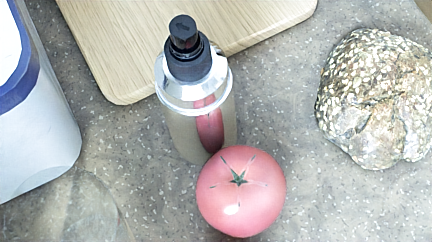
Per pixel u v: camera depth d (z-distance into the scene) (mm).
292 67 530
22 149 422
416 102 481
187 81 385
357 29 527
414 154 486
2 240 472
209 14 530
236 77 526
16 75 355
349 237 477
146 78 507
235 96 519
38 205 483
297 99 519
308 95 520
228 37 522
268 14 530
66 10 530
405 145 487
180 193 488
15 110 377
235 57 533
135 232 476
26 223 477
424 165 499
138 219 480
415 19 549
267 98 519
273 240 475
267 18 529
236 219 435
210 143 455
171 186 490
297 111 515
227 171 443
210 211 439
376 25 546
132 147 502
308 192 489
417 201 488
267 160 447
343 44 510
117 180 491
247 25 526
